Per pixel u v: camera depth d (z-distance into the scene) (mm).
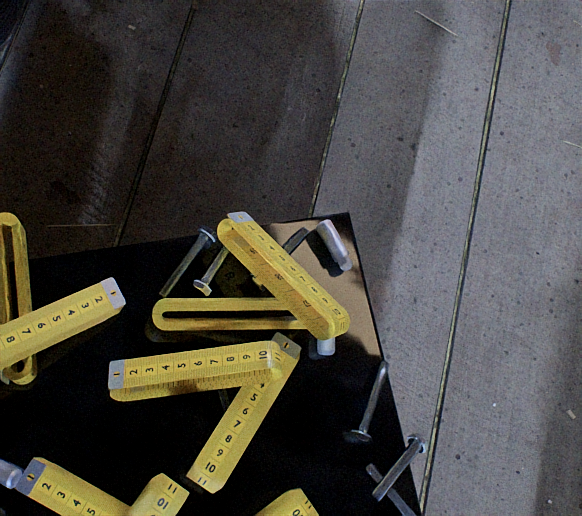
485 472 852
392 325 886
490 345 896
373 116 961
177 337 500
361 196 927
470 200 948
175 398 489
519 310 914
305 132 940
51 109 899
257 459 486
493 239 936
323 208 915
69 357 486
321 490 486
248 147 923
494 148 973
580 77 1024
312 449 493
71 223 864
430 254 919
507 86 1003
